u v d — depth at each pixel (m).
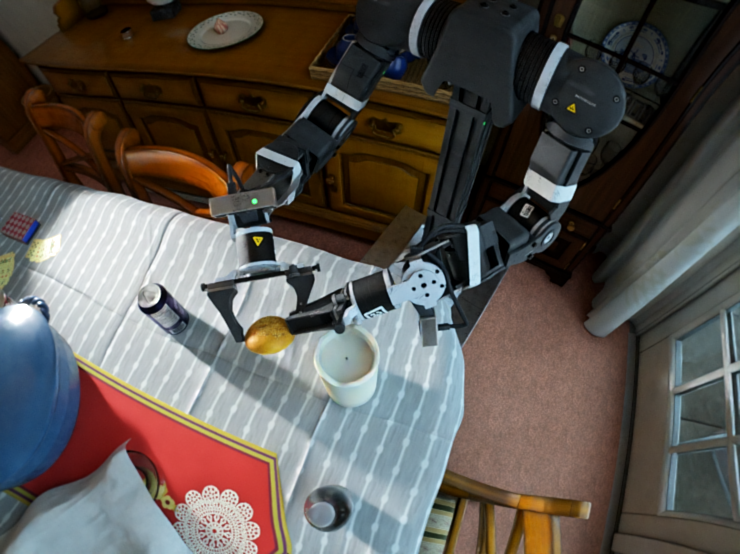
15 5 1.550
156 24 1.261
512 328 1.571
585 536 1.197
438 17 0.483
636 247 1.399
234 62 1.105
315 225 1.767
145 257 0.801
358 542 0.572
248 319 0.746
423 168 1.219
